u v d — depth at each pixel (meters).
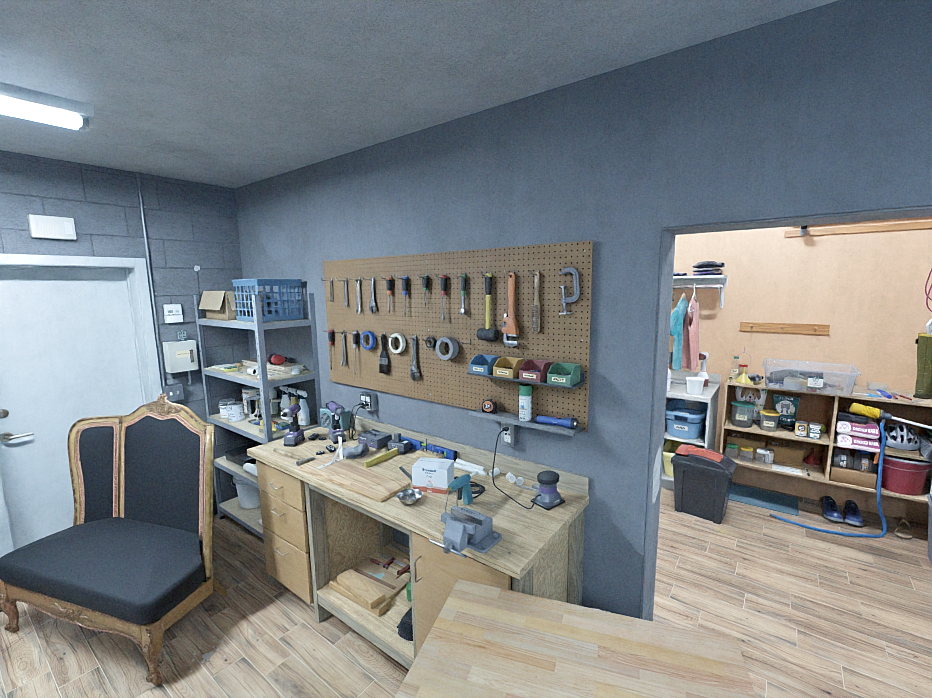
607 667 1.012
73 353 2.849
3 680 2.018
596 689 0.958
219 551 3.006
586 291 1.762
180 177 3.057
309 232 2.896
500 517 1.732
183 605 2.099
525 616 1.173
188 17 1.261
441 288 2.182
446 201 2.166
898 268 3.116
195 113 1.952
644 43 1.436
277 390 3.428
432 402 2.409
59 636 2.276
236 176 3.057
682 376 4.078
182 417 2.475
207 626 2.335
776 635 2.219
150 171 2.889
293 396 3.110
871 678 1.967
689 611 2.393
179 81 1.649
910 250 3.066
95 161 2.644
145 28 1.310
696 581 2.634
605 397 1.799
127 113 1.937
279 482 2.364
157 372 3.085
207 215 3.278
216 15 1.254
